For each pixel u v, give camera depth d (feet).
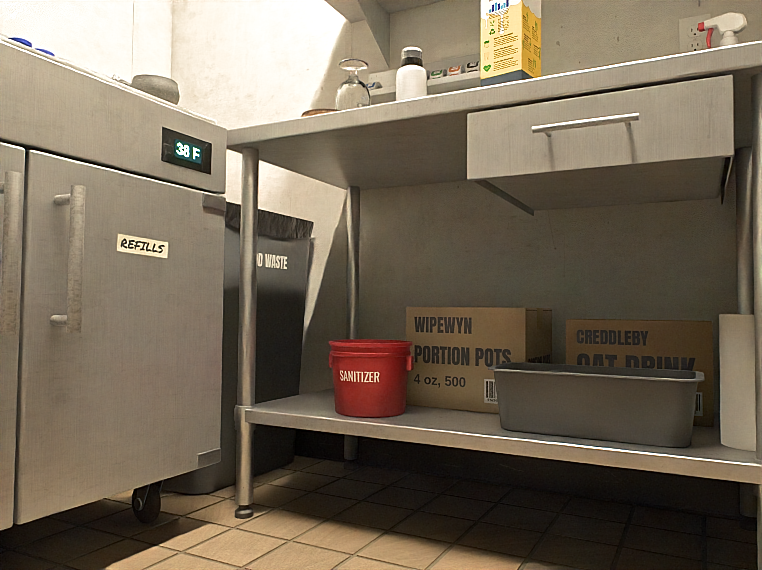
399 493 5.251
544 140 3.546
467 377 4.617
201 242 4.305
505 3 3.871
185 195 4.175
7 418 3.088
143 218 3.857
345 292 6.402
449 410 4.638
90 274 3.517
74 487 3.415
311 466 6.122
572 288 5.335
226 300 5.290
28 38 6.092
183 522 4.493
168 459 4.019
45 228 3.278
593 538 4.253
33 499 3.204
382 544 4.108
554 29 5.496
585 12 5.375
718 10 4.891
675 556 3.966
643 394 3.470
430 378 4.775
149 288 3.894
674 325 4.169
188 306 4.189
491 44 3.924
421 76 4.095
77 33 6.575
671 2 5.054
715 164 3.471
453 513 4.748
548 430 3.736
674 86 3.236
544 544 4.135
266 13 7.050
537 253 5.489
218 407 4.440
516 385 3.810
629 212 5.142
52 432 3.302
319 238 6.588
